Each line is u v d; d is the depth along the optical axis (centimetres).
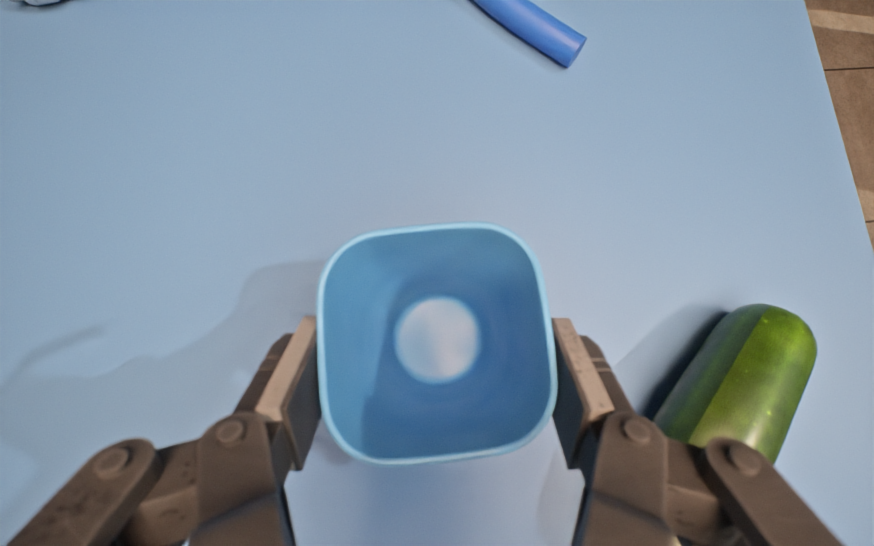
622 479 7.1
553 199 21.8
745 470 7.2
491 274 14.4
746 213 22.0
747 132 22.9
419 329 20.1
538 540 18.8
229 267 20.7
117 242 20.8
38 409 19.2
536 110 22.8
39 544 5.9
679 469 7.8
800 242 21.8
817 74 23.7
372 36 23.3
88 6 23.2
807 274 21.5
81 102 22.1
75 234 20.8
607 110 22.9
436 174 21.9
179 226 21.0
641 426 7.9
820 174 22.6
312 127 22.2
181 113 22.2
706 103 23.2
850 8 113.9
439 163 22.0
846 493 19.5
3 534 18.2
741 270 21.4
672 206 22.0
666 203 22.0
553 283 21.0
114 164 21.5
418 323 20.2
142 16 23.2
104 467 6.8
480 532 18.8
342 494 18.9
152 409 19.4
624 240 21.5
